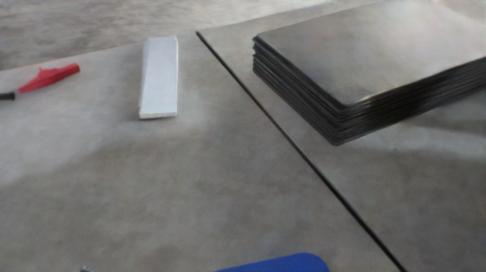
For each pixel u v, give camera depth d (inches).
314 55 24.18
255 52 26.53
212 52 29.98
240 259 17.41
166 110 23.45
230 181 20.55
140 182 20.48
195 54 29.08
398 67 23.32
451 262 17.36
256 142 22.60
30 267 17.10
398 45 25.06
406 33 26.12
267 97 25.53
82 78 26.90
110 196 19.83
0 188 20.15
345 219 18.92
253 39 25.79
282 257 17.32
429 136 23.02
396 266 17.72
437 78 23.00
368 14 27.94
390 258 17.94
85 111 24.46
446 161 21.63
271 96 25.60
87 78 26.90
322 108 22.00
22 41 95.37
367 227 18.88
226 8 108.01
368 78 22.50
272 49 24.92
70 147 22.25
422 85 22.63
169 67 26.63
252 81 26.75
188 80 26.80
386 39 25.57
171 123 23.71
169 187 20.25
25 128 23.34
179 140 22.69
